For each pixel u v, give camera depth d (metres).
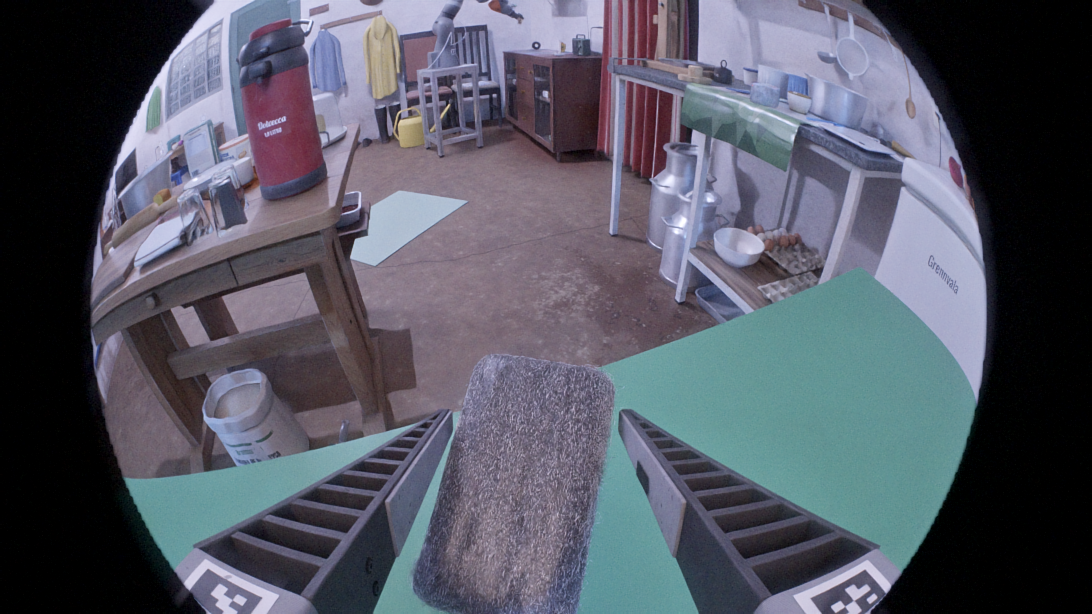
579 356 1.443
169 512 0.249
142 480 0.264
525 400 0.150
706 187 1.757
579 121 2.851
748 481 0.086
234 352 1.029
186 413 0.981
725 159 1.892
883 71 0.823
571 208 2.370
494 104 4.254
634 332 1.531
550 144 2.953
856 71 0.963
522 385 0.154
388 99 3.832
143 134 2.558
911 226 0.525
